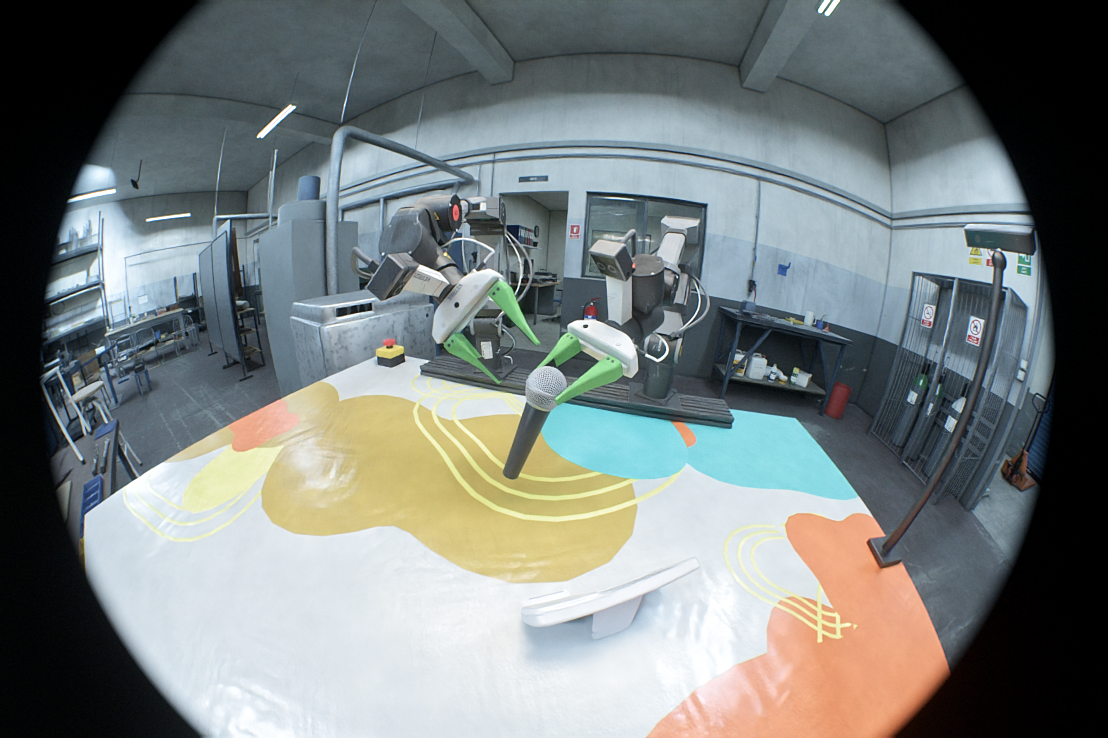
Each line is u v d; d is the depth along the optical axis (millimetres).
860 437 1843
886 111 979
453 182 3193
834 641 123
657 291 351
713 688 132
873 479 1266
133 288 2062
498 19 1633
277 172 4203
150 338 2689
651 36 1731
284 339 1679
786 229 2376
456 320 347
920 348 1399
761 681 121
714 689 131
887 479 1214
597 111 2548
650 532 340
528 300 6493
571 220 3102
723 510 366
